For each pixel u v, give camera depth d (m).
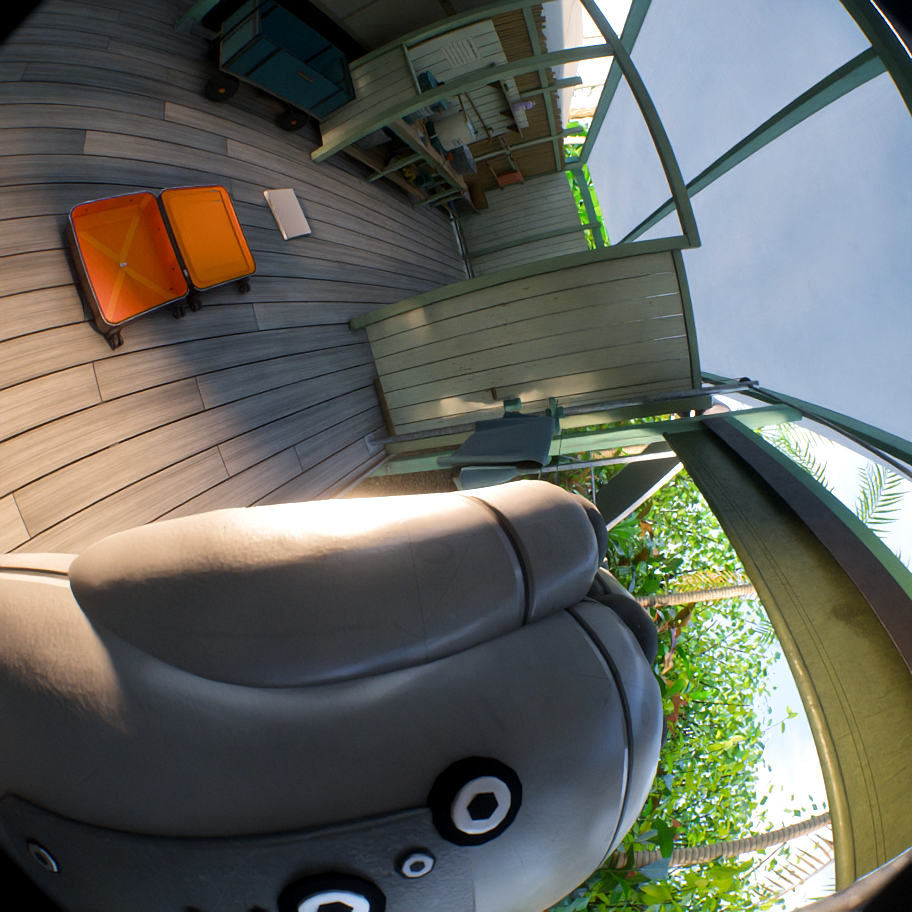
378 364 2.189
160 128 0.776
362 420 2.165
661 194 2.366
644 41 1.282
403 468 2.239
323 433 1.819
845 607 0.410
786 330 1.433
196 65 0.794
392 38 1.430
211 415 1.194
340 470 1.912
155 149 0.794
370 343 2.156
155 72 0.606
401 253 2.924
